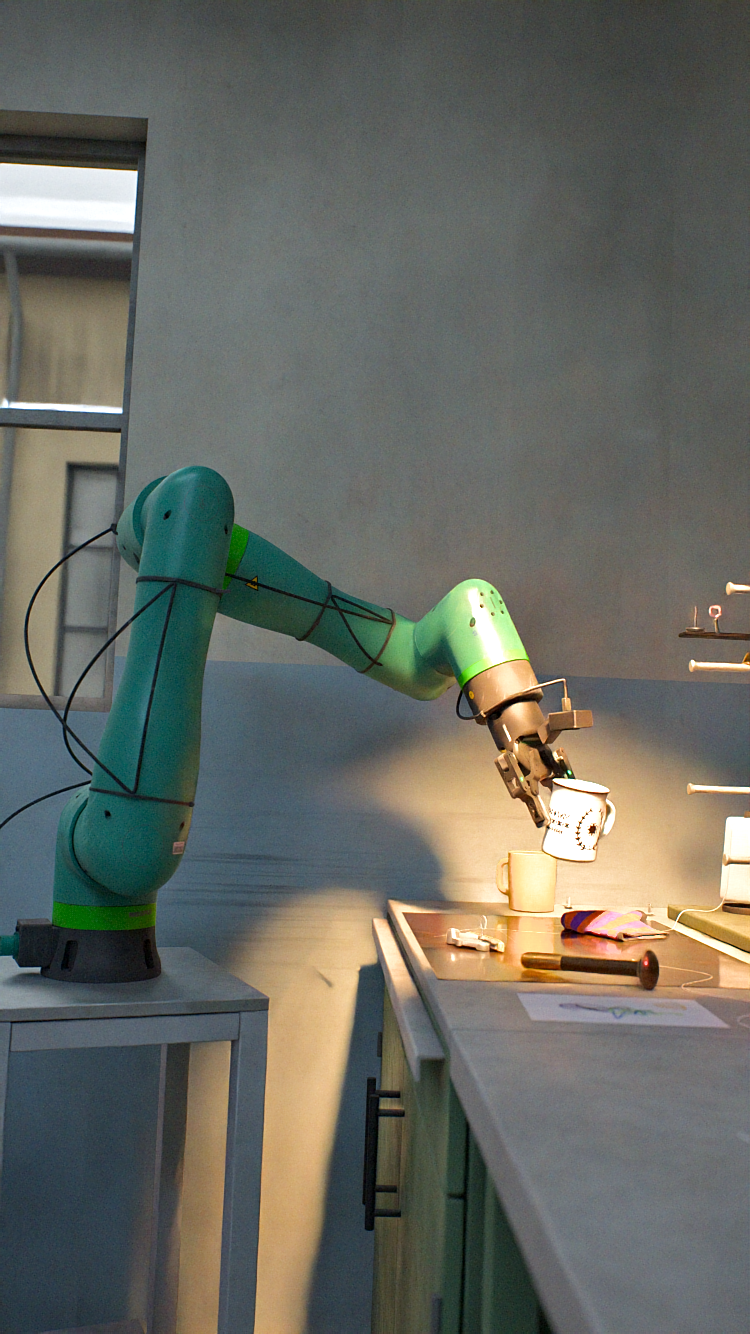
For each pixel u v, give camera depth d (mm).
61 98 2134
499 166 2165
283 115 2152
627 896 2058
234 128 2145
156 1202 1721
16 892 2005
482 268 2146
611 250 2161
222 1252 1407
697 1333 457
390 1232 1577
